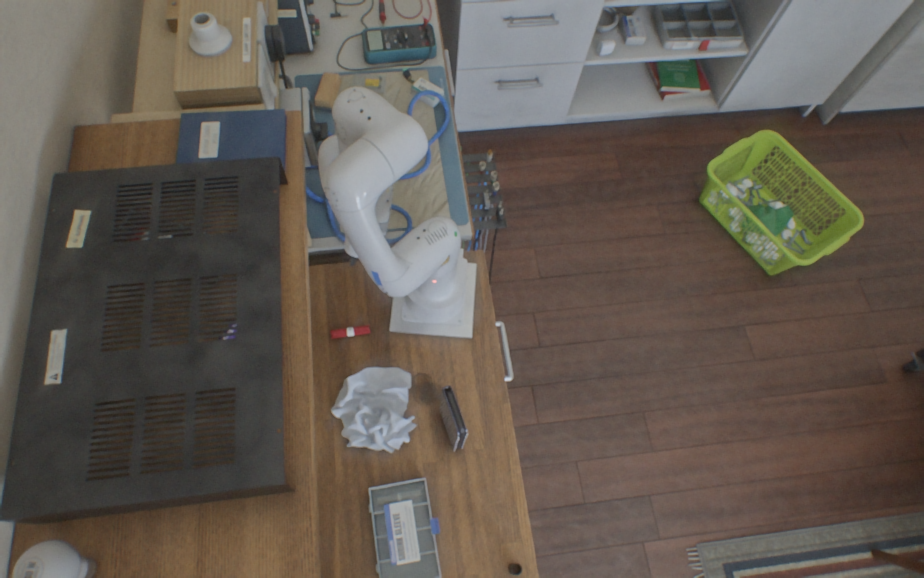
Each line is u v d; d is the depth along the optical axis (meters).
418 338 1.233
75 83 0.868
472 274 1.286
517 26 1.786
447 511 1.103
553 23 1.793
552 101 2.169
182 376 0.649
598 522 1.810
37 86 0.770
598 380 1.987
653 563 1.772
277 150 0.833
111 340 0.662
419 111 1.462
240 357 0.661
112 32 1.010
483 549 1.080
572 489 1.845
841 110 2.362
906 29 2.037
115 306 0.678
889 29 2.103
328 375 1.194
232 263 0.705
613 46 2.032
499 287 2.106
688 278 2.153
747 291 2.143
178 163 0.817
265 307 0.685
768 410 1.972
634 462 1.887
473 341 1.236
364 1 1.605
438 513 1.101
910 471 1.914
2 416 0.642
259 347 0.666
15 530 0.641
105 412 0.631
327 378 1.192
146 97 0.999
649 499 1.844
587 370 1.999
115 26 1.025
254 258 0.709
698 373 2.012
